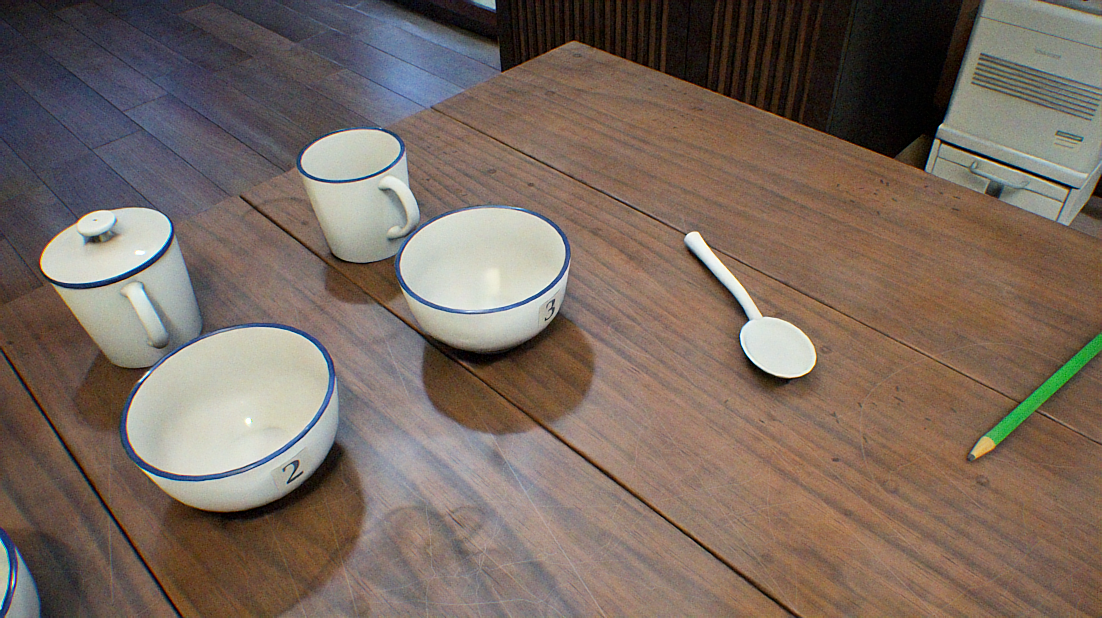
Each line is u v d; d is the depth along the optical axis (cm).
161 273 41.4
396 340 45.2
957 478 37.0
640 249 50.9
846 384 41.7
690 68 173.3
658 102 65.9
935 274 48.2
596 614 32.6
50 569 34.7
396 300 47.9
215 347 38.4
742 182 56.5
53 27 280.6
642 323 45.7
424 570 34.3
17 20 287.6
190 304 44.6
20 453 39.7
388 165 51.8
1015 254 49.5
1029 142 159.0
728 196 55.2
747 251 50.5
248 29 271.6
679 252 50.6
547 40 202.8
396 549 35.1
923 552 34.2
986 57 156.6
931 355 43.1
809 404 40.7
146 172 202.1
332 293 48.6
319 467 38.6
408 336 45.5
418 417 40.9
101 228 40.1
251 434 39.4
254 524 36.3
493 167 59.0
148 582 34.2
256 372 39.8
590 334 45.1
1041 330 44.3
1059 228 51.4
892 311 45.8
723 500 36.5
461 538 35.4
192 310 44.8
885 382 41.7
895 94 176.7
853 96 159.4
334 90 233.7
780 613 32.3
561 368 43.2
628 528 35.6
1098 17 140.0
